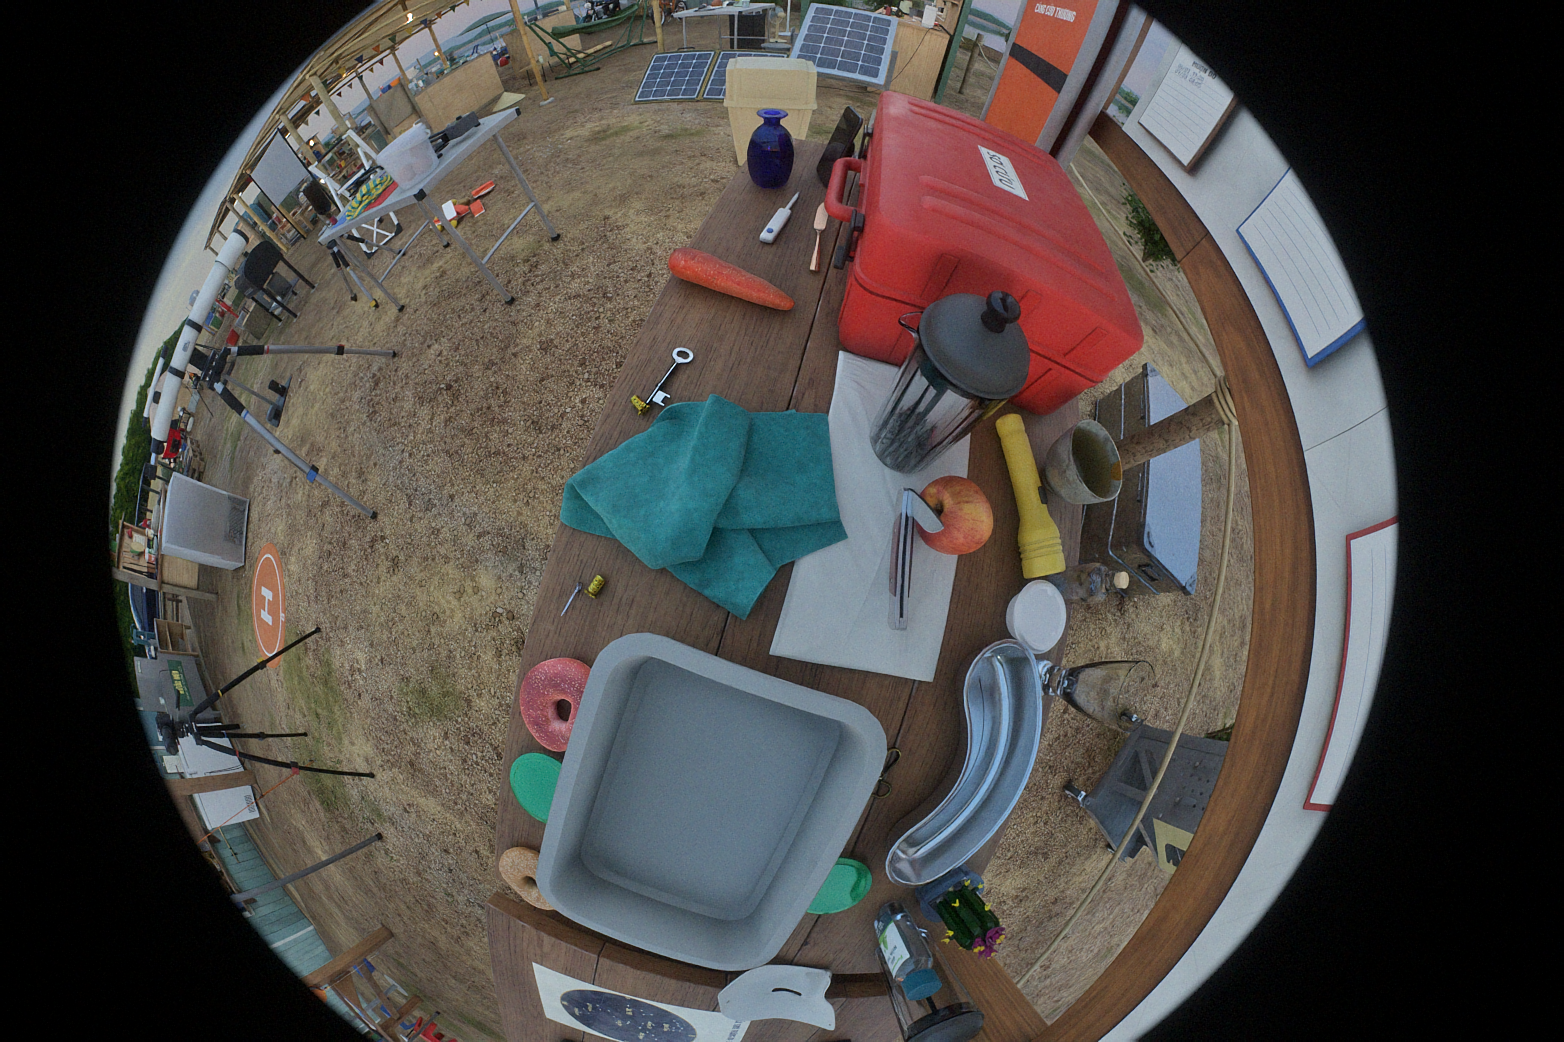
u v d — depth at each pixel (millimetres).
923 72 1482
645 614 339
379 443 1206
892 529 352
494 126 678
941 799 275
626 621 338
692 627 337
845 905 266
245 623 993
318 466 1193
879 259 256
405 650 1046
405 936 663
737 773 308
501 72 2836
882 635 333
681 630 337
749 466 356
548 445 1192
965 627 337
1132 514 875
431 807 921
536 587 1103
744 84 976
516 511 1148
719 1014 228
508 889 864
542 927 265
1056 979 619
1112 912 724
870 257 261
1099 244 235
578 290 1324
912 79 1593
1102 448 310
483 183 1592
